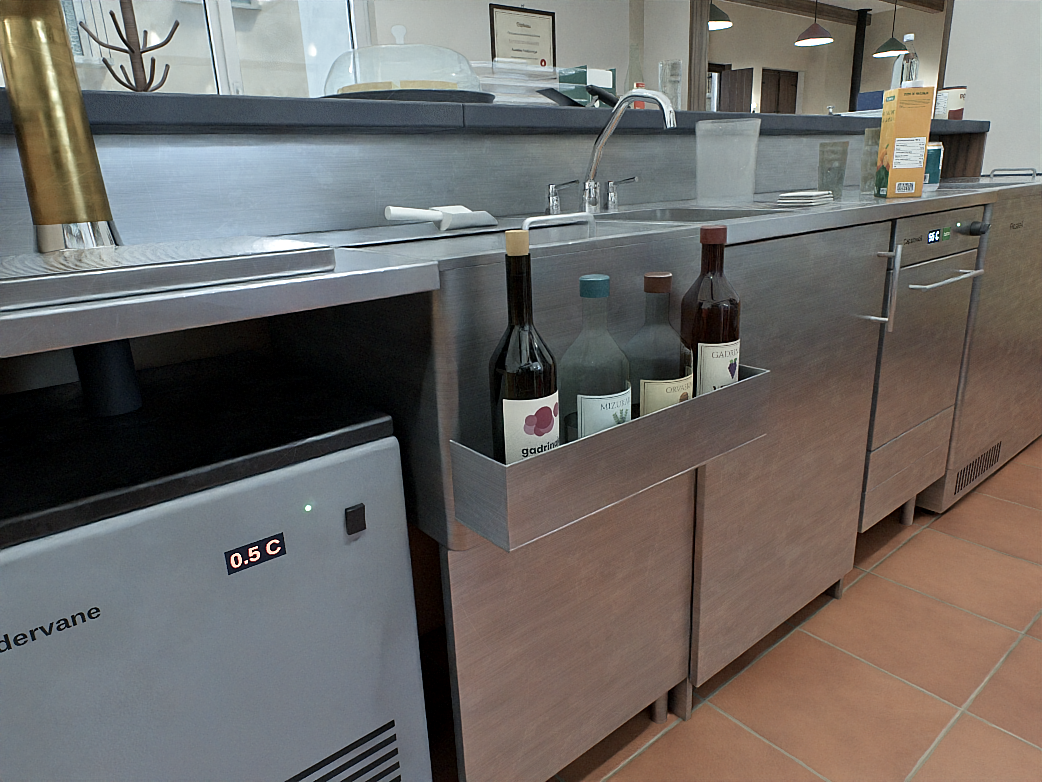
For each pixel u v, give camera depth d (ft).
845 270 4.206
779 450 4.137
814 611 5.192
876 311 4.586
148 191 3.384
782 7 27.917
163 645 2.207
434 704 4.436
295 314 3.468
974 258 5.546
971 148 8.589
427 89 3.748
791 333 3.954
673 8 15.191
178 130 3.204
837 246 4.086
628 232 3.312
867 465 5.072
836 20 30.911
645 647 3.771
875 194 5.028
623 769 3.895
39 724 2.024
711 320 3.018
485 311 2.545
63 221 2.478
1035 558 5.749
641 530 3.534
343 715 2.707
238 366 3.387
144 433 2.511
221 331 3.771
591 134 5.104
